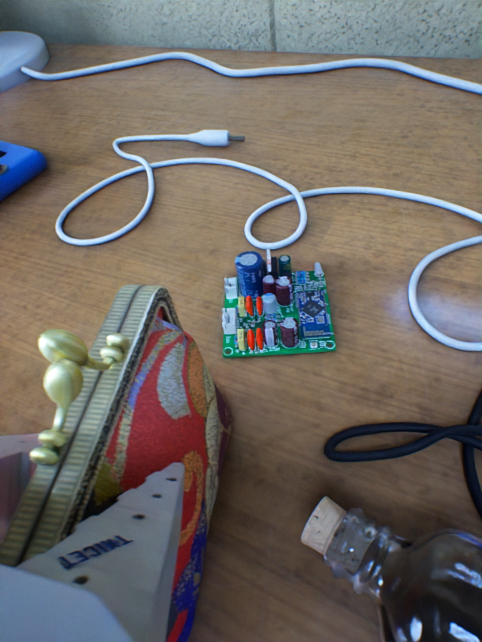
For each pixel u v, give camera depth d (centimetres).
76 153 35.1
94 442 9.6
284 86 38.2
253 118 35.1
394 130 31.3
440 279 21.9
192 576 13.2
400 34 39.7
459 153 28.5
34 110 41.7
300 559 14.8
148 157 33.3
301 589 14.2
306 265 23.7
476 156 28.1
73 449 9.5
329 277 22.9
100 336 11.5
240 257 21.2
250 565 14.8
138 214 28.7
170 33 48.9
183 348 13.8
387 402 18.0
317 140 31.8
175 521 8.4
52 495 8.9
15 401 20.4
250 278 21.1
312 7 41.1
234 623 13.9
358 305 21.5
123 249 26.6
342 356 19.7
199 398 14.2
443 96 33.6
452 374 18.5
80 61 48.7
